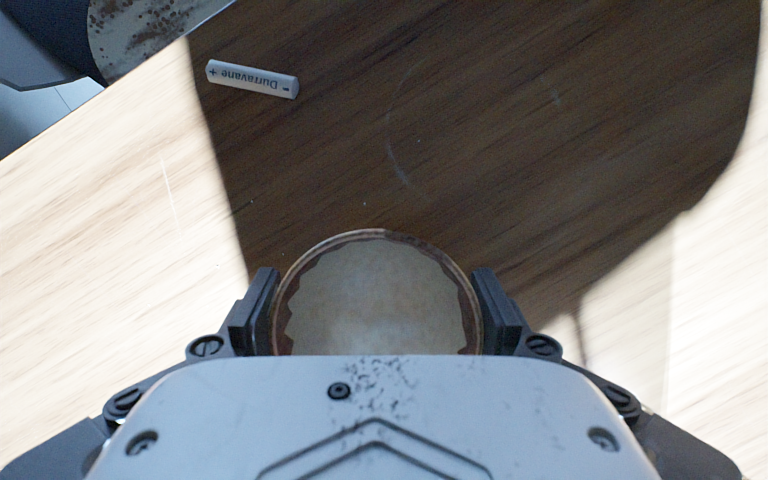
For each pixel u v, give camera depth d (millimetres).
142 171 212
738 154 203
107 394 228
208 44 204
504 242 212
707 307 213
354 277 176
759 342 215
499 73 202
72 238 218
